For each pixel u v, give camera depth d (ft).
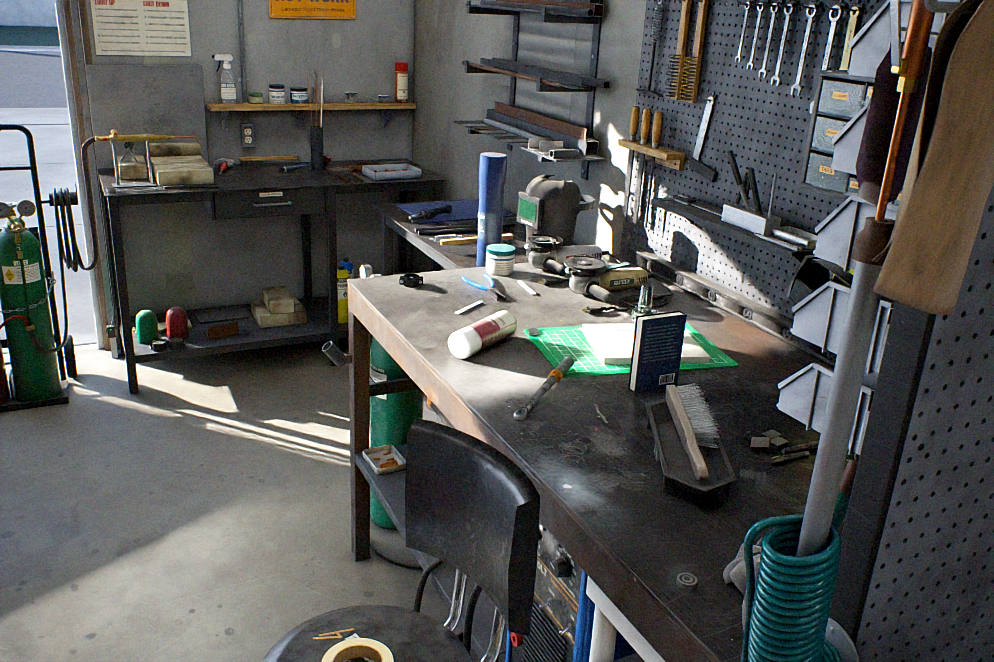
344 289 14.079
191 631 8.294
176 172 12.410
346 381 13.625
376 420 9.548
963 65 2.153
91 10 12.509
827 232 3.040
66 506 10.108
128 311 12.437
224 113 13.689
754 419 6.032
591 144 10.036
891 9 2.304
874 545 2.968
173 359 14.076
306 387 13.356
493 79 12.195
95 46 12.686
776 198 7.490
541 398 6.177
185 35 13.143
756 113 7.586
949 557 3.204
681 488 5.037
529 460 5.355
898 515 2.967
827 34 6.802
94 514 9.988
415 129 15.095
